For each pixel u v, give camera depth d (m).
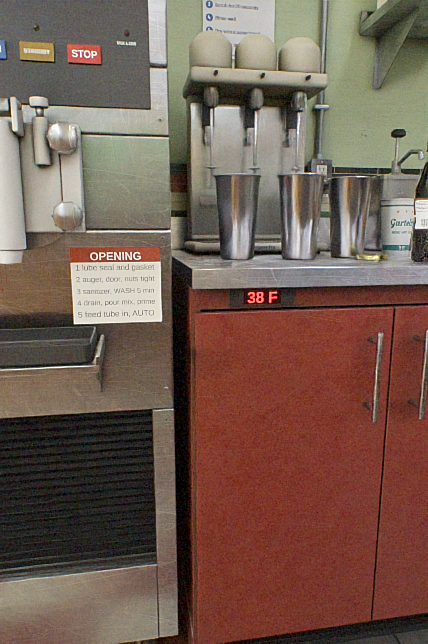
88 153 0.788
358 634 1.140
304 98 1.247
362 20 1.486
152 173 0.811
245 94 1.278
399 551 1.016
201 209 1.339
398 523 1.002
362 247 1.093
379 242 1.415
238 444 0.904
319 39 1.490
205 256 1.166
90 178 0.796
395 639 1.144
